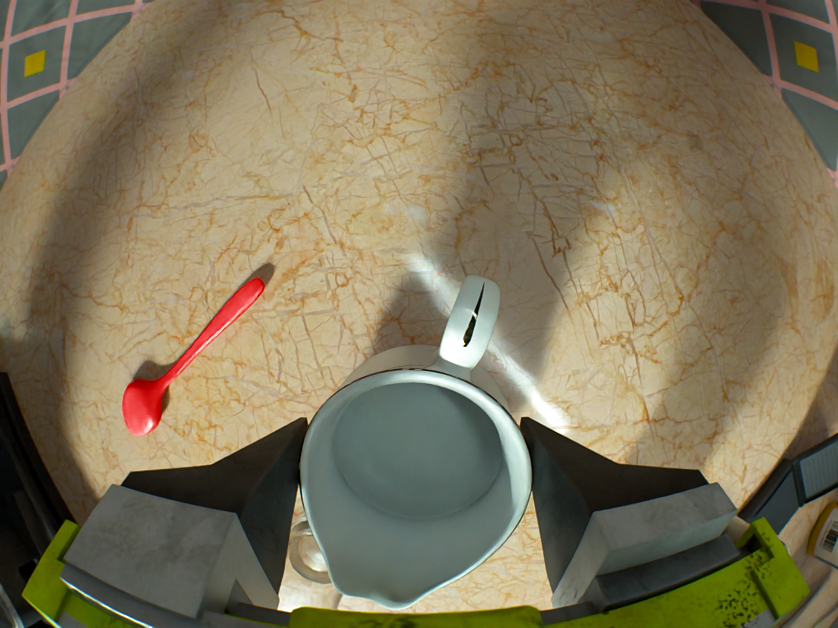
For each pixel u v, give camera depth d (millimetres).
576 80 220
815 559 175
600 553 63
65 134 239
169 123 231
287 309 216
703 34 221
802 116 201
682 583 57
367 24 229
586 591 65
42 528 165
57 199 233
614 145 216
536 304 210
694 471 78
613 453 202
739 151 212
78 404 218
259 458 96
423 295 213
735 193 210
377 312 213
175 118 231
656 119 216
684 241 209
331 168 221
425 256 215
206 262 220
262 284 210
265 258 218
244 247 219
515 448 116
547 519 96
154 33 243
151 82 236
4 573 101
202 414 213
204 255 220
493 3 228
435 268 214
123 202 227
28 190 238
